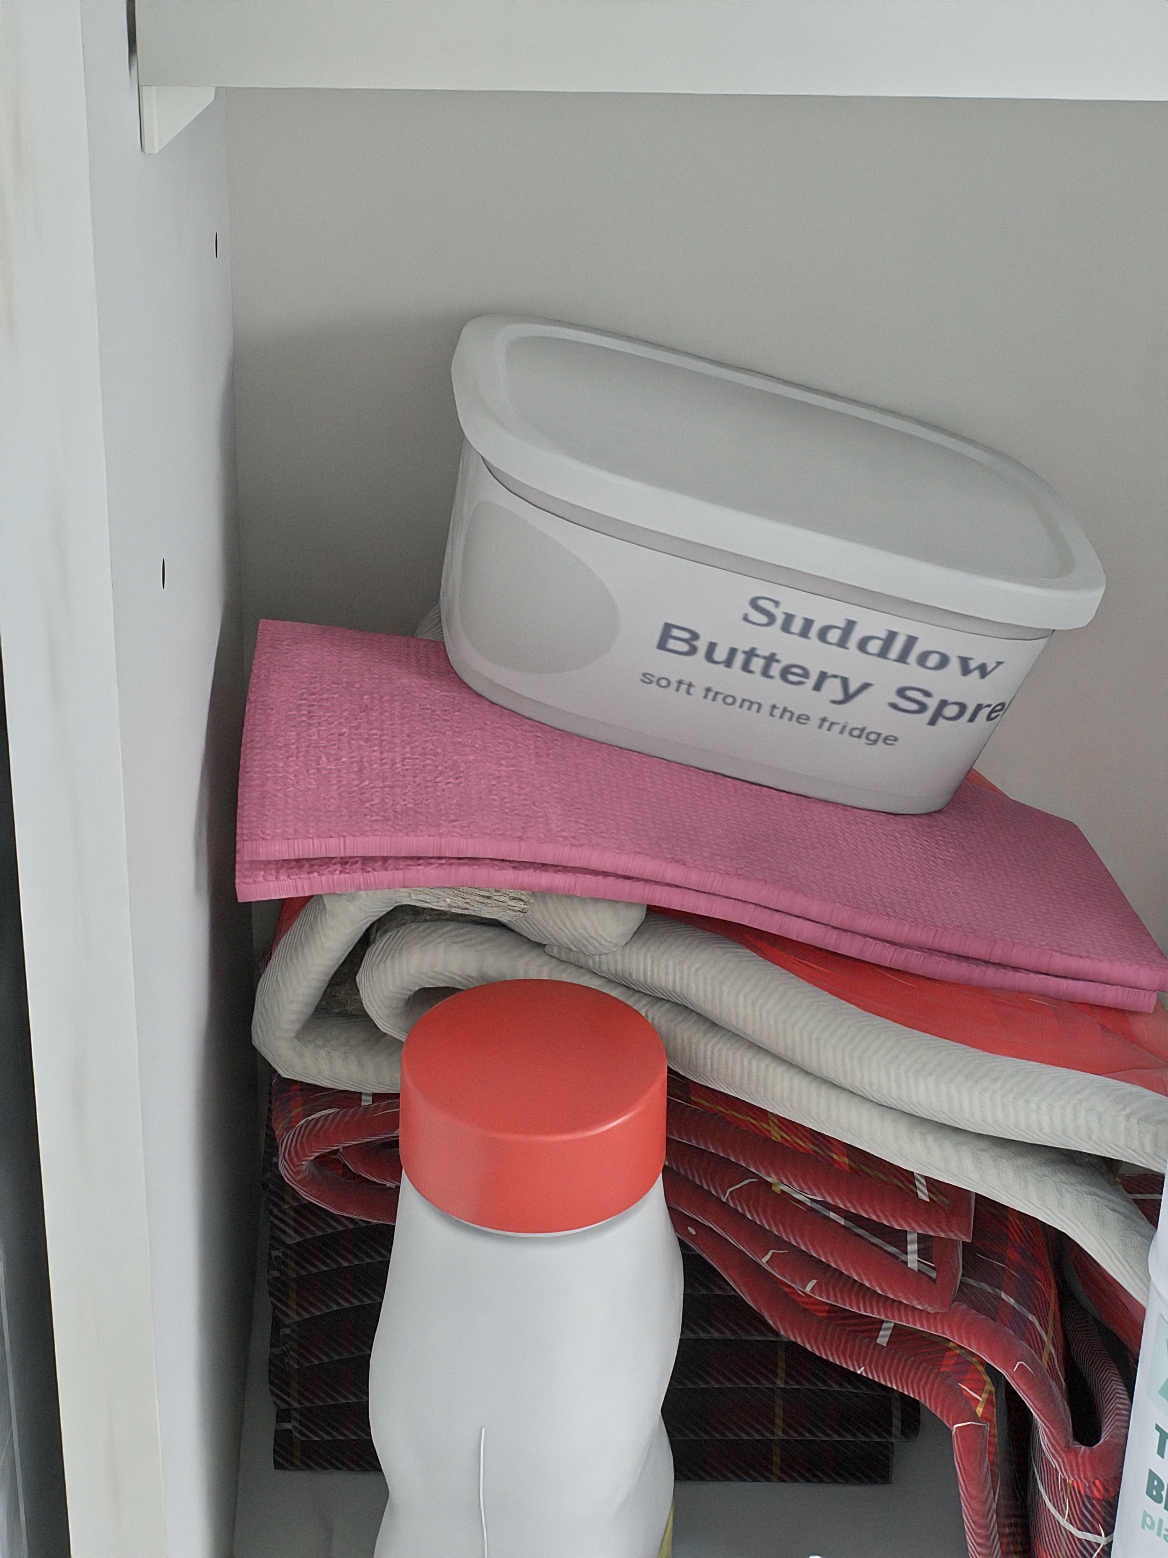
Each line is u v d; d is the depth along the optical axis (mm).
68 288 535
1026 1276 777
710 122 801
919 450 824
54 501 554
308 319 825
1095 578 775
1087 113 802
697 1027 737
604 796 747
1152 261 822
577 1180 701
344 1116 772
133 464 595
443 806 729
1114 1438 770
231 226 812
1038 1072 716
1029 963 747
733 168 807
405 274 819
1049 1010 744
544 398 770
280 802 728
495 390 759
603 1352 718
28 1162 727
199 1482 754
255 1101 935
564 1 575
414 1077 709
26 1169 724
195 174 716
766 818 764
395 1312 727
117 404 568
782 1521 867
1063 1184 724
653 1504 776
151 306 624
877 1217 764
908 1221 763
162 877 656
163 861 658
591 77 582
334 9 575
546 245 816
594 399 781
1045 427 844
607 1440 722
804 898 735
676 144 804
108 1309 643
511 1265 711
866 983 739
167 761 665
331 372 832
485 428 745
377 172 806
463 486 785
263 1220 957
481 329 794
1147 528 859
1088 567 781
